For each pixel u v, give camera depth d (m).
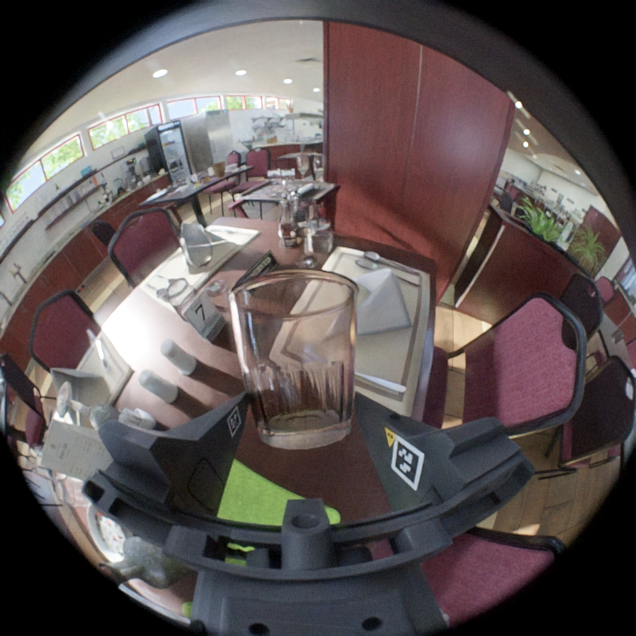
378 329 0.399
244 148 3.977
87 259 1.660
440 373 0.633
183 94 1.846
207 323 0.395
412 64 0.352
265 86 3.013
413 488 0.053
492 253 0.923
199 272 0.549
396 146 0.766
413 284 0.503
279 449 0.277
